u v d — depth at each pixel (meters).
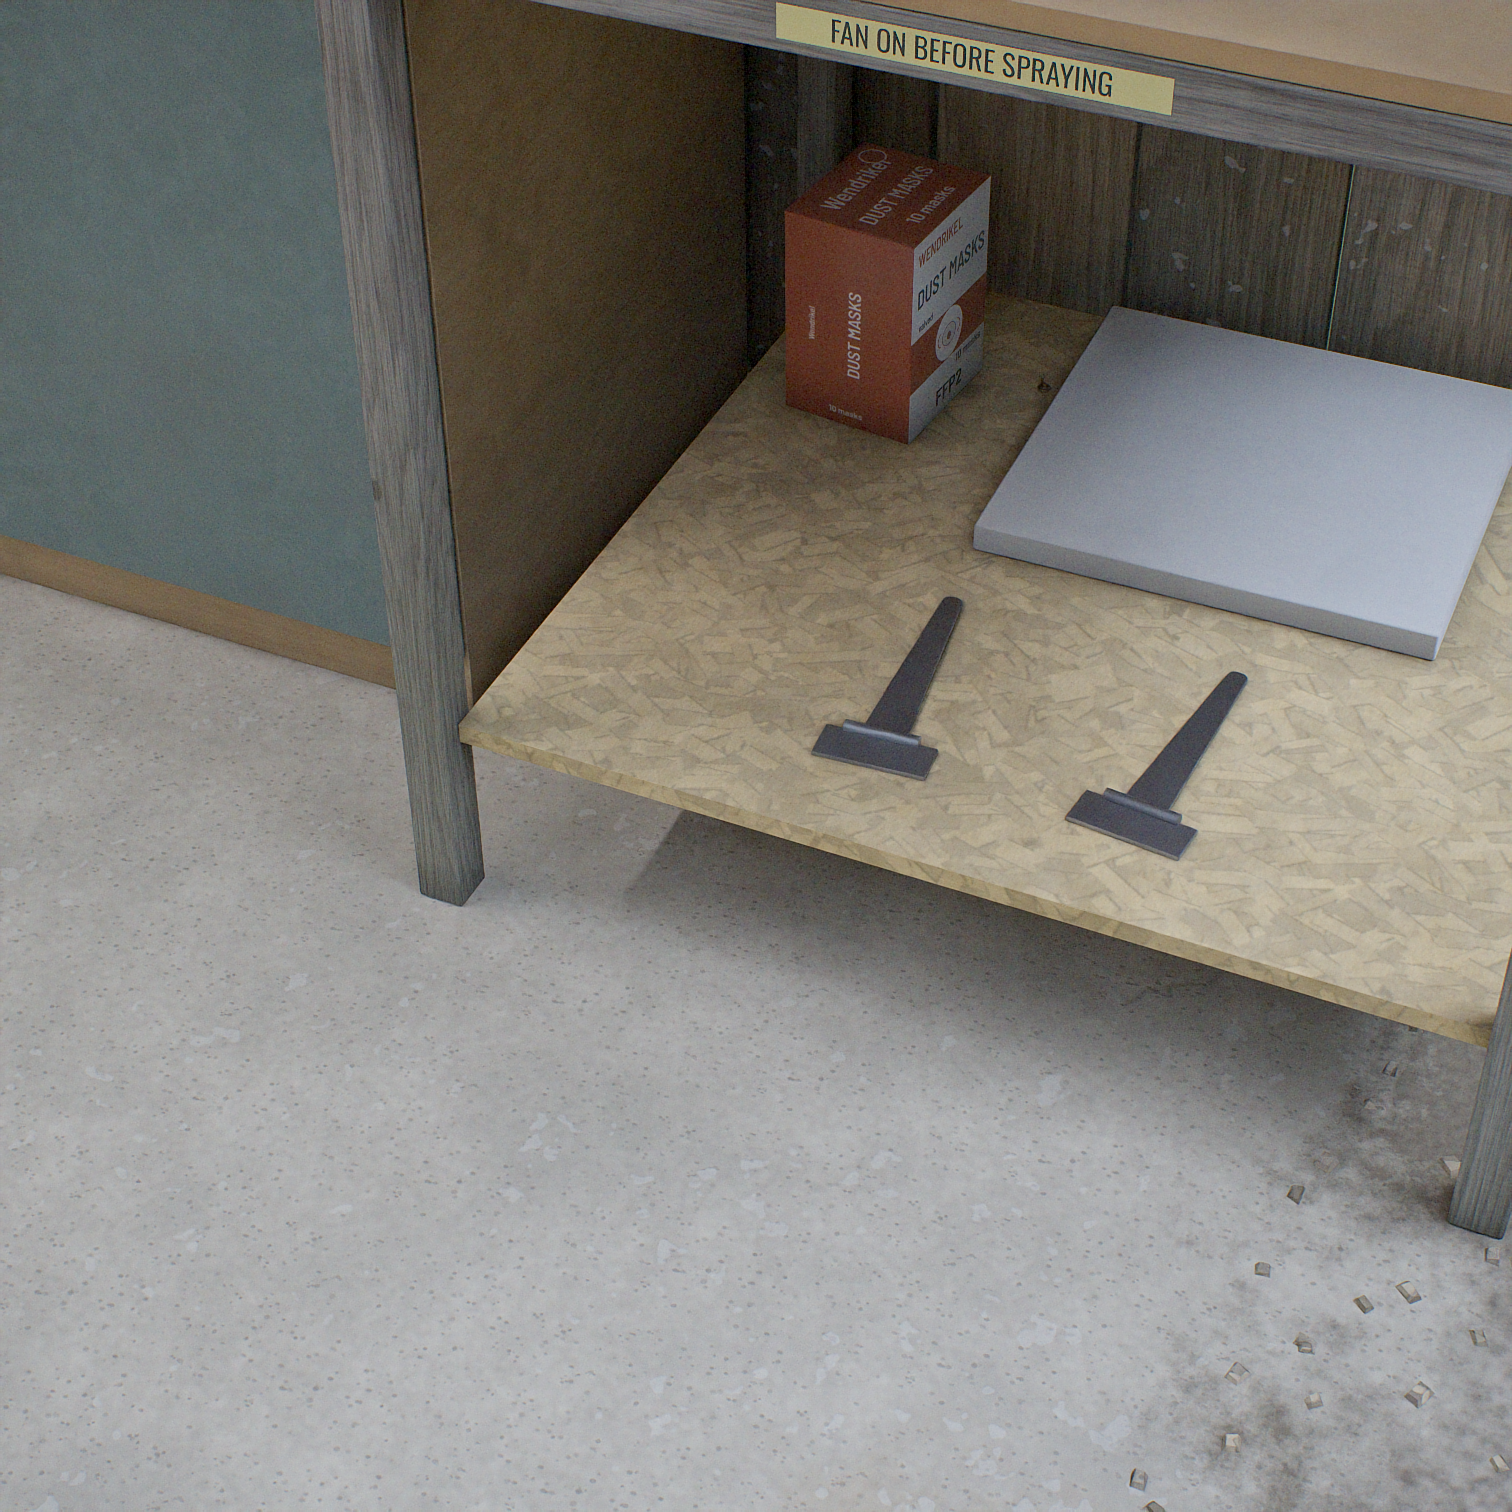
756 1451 1.841
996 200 2.596
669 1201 2.005
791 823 2.047
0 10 2.138
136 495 2.412
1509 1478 1.819
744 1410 1.866
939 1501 1.810
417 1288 1.947
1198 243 2.533
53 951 2.206
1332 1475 1.822
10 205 2.262
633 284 2.494
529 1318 1.926
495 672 2.443
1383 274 2.473
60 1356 1.906
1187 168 2.492
